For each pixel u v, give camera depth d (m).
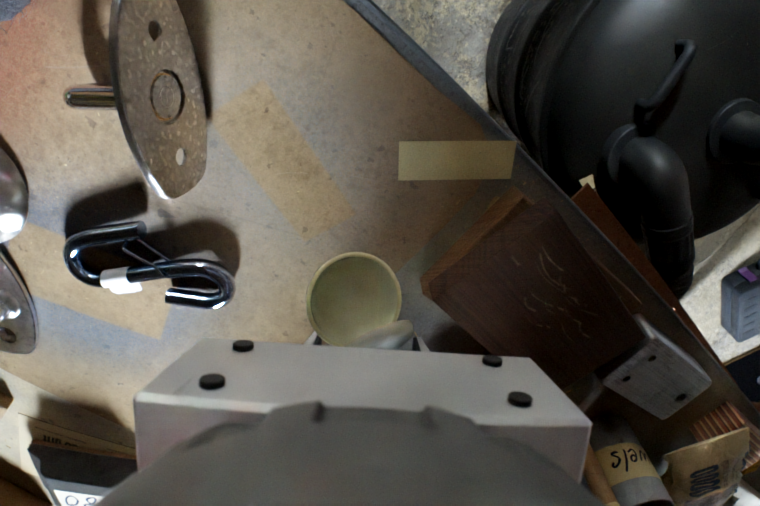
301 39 0.216
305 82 0.228
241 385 0.103
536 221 0.247
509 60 0.888
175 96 0.203
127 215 0.257
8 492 0.387
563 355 0.305
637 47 0.544
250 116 0.234
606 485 0.321
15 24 0.193
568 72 0.604
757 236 1.492
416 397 0.105
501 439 0.066
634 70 0.554
